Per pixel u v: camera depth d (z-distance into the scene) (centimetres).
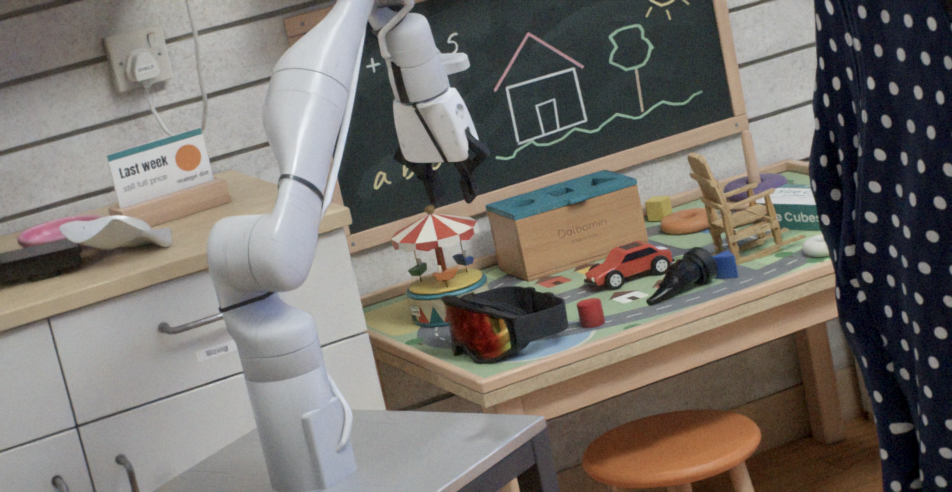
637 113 403.5
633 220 386.5
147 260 326.3
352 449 289.5
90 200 363.9
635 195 385.9
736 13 410.4
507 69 391.2
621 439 365.7
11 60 355.1
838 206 155.0
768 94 415.9
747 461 424.0
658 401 415.5
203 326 328.1
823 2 150.3
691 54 406.5
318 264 334.4
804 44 417.7
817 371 420.3
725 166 414.2
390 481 276.4
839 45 150.3
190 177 349.4
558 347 345.7
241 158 373.9
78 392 321.5
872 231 152.1
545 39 393.5
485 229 395.1
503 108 392.0
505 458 281.9
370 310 382.2
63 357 319.8
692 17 405.4
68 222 333.3
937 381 150.3
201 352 328.5
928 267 147.3
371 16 323.0
